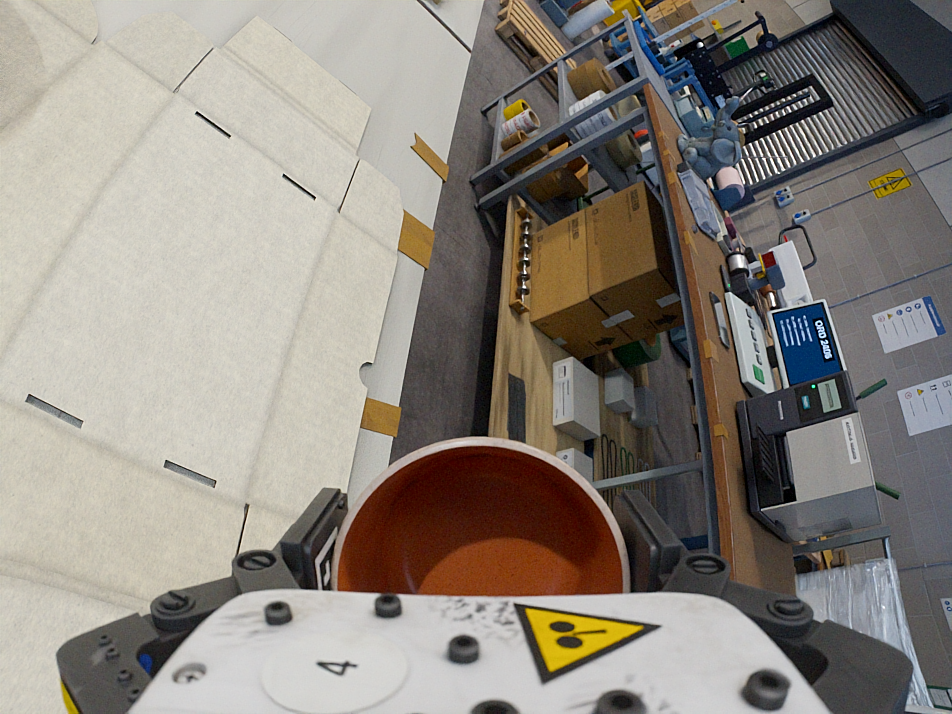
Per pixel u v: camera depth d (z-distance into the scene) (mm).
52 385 217
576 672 63
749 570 944
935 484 3165
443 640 72
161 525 243
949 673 2633
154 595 226
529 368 1885
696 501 3336
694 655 66
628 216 1867
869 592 3166
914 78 4347
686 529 3069
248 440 300
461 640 68
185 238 303
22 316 212
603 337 2022
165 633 89
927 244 3935
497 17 3337
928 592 2889
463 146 2379
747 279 1531
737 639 70
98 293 250
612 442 2214
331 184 418
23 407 202
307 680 60
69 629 187
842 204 4770
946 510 3035
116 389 245
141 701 53
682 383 3775
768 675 56
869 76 5054
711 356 1124
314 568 119
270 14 418
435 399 1733
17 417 199
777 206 5363
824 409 995
